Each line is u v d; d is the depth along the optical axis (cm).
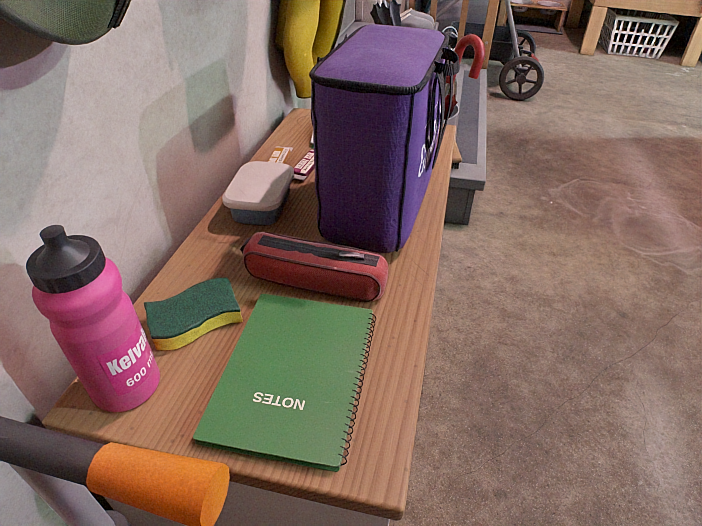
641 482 90.4
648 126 221.9
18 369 47.6
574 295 131.0
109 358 44.1
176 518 25.9
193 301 58.5
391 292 64.4
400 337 58.3
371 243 67.1
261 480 44.7
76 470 27.1
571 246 148.2
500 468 92.5
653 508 86.5
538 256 143.9
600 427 99.7
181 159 72.6
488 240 149.5
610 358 114.2
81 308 39.6
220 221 76.0
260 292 63.8
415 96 54.3
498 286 133.2
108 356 43.9
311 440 46.3
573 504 87.2
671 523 84.4
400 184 61.2
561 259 143.1
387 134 56.5
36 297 39.6
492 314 124.8
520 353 114.9
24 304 47.3
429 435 97.8
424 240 73.4
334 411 48.8
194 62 71.7
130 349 45.6
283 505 48.7
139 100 60.4
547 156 194.6
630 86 264.4
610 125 221.1
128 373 46.5
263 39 95.3
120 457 27.2
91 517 35.3
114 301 42.3
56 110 47.5
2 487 47.3
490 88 253.5
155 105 63.9
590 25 297.5
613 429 99.3
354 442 47.5
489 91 250.0
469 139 163.8
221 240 72.2
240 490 48.6
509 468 92.5
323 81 54.6
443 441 96.8
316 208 79.5
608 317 124.8
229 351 56.0
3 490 47.5
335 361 53.8
